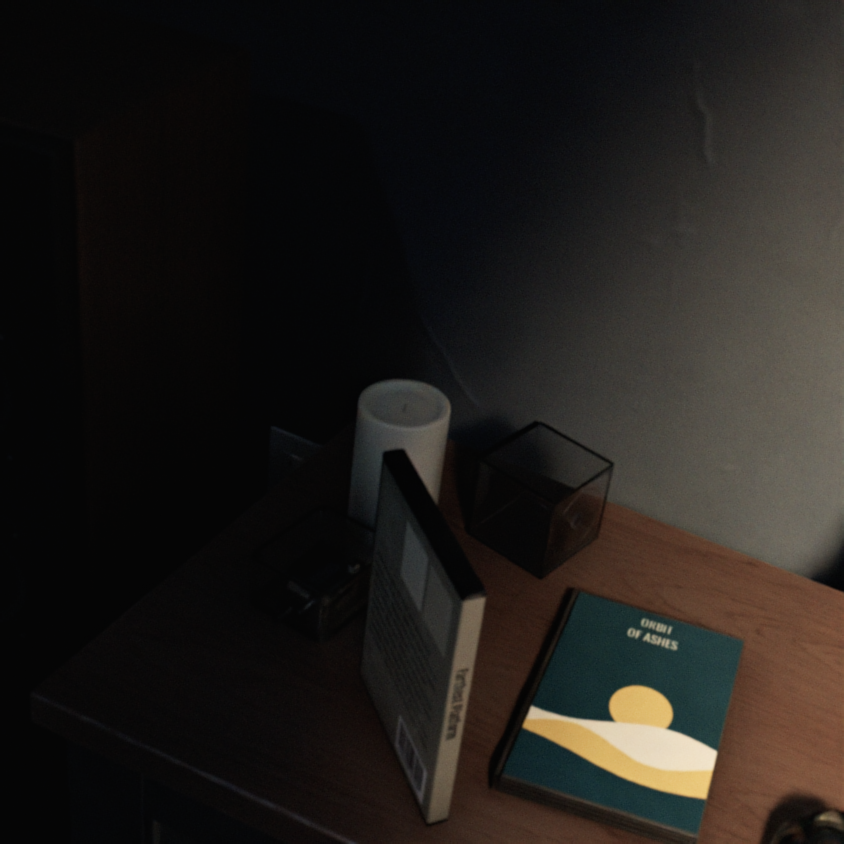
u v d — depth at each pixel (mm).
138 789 836
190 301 1022
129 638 858
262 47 1160
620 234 1118
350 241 1220
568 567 1009
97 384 918
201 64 954
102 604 1022
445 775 758
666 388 1171
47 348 865
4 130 802
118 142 855
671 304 1131
